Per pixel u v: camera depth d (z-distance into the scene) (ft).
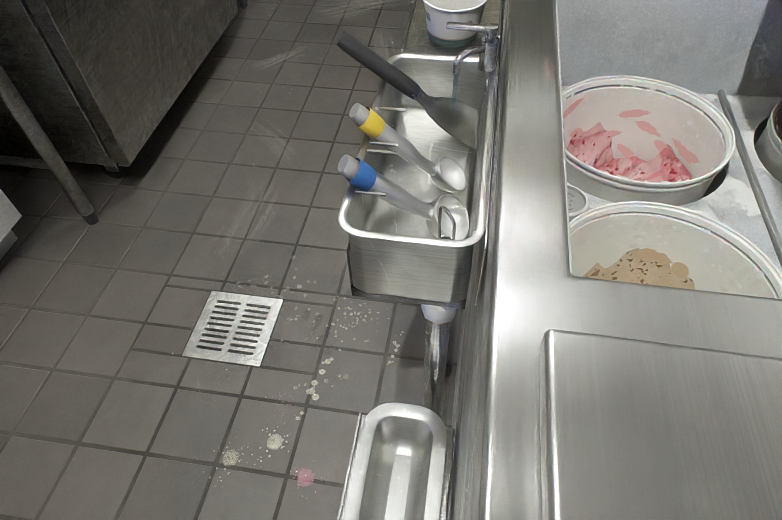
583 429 0.915
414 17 2.675
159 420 4.058
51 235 5.294
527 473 0.957
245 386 4.215
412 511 2.191
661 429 0.912
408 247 1.633
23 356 4.442
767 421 0.918
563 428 0.916
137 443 3.951
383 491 2.245
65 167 4.859
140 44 5.311
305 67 7.113
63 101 4.851
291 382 4.221
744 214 2.238
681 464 0.876
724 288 2.149
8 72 4.708
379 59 2.030
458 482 1.856
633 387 0.961
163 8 5.627
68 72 4.598
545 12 2.011
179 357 4.394
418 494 2.213
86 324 4.623
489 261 1.380
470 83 2.257
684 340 1.119
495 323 1.158
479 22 2.461
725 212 2.248
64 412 4.122
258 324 4.688
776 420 0.919
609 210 2.148
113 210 5.494
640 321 1.150
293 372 4.280
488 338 1.148
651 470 0.870
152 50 5.511
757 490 0.849
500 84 1.917
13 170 5.922
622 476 0.865
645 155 2.938
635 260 2.367
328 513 3.609
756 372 0.974
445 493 2.246
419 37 2.553
